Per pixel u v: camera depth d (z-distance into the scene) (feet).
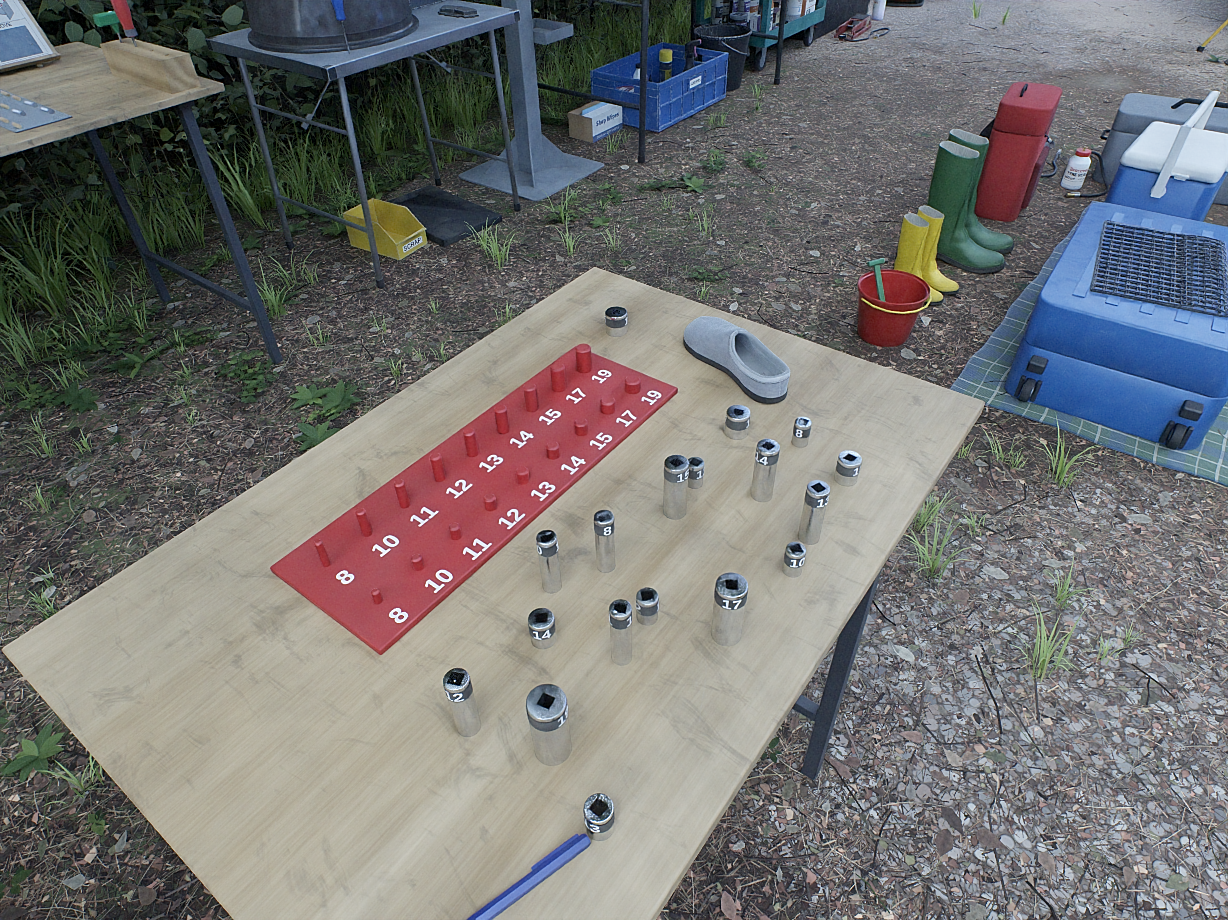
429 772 1.833
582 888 1.634
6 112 5.605
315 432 6.678
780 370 2.873
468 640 2.108
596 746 1.871
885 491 2.495
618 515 2.445
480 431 2.733
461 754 1.864
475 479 2.548
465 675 1.789
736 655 2.051
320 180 10.430
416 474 2.574
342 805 1.779
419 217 9.739
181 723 1.945
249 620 2.177
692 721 1.913
